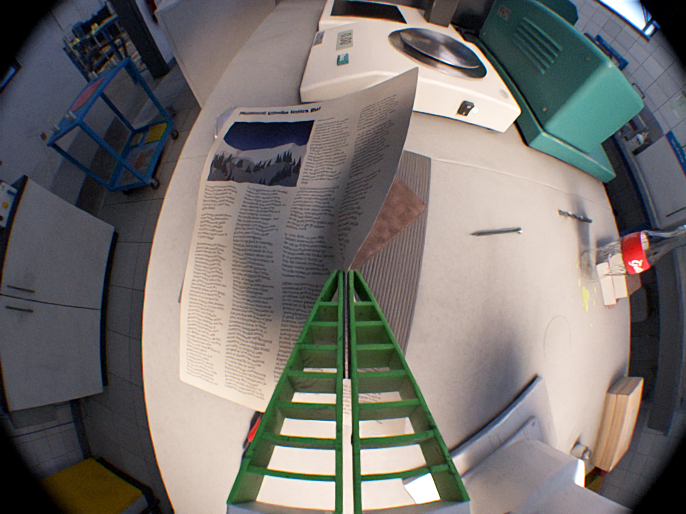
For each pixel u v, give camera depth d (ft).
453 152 0.786
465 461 0.461
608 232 0.791
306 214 0.564
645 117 1.277
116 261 3.284
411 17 0.986
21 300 0.902
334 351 0.244
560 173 0.845
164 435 0.447
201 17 1.881
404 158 0.737
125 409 2.485
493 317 0.627
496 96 0.660
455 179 0.750
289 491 0.442
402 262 0.640
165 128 3.623
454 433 0.522
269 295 0.555
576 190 0.831
